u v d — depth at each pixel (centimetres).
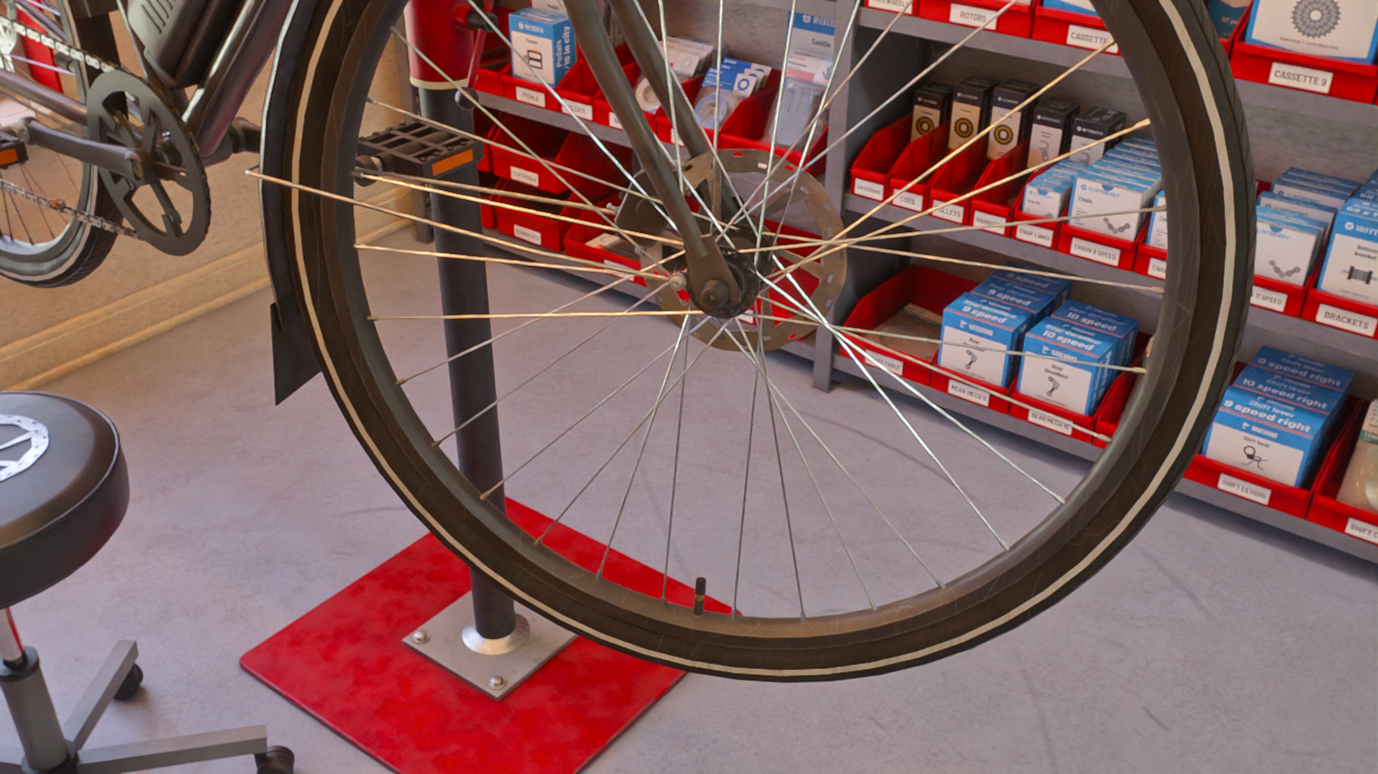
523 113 301.3
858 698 201.8
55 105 133.1
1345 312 207.4
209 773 188.6
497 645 207.6
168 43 117.4
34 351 277.7
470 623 212.2
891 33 254.8
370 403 105.7
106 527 150.2
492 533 107.8
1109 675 206.3
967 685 204.3
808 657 105.1
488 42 334.3
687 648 107.4
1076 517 95.4
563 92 289.9
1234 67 202.3
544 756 190.0
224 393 277.7
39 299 276.4
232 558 230.4
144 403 274.2
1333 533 223.6
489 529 107.7
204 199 122.6
